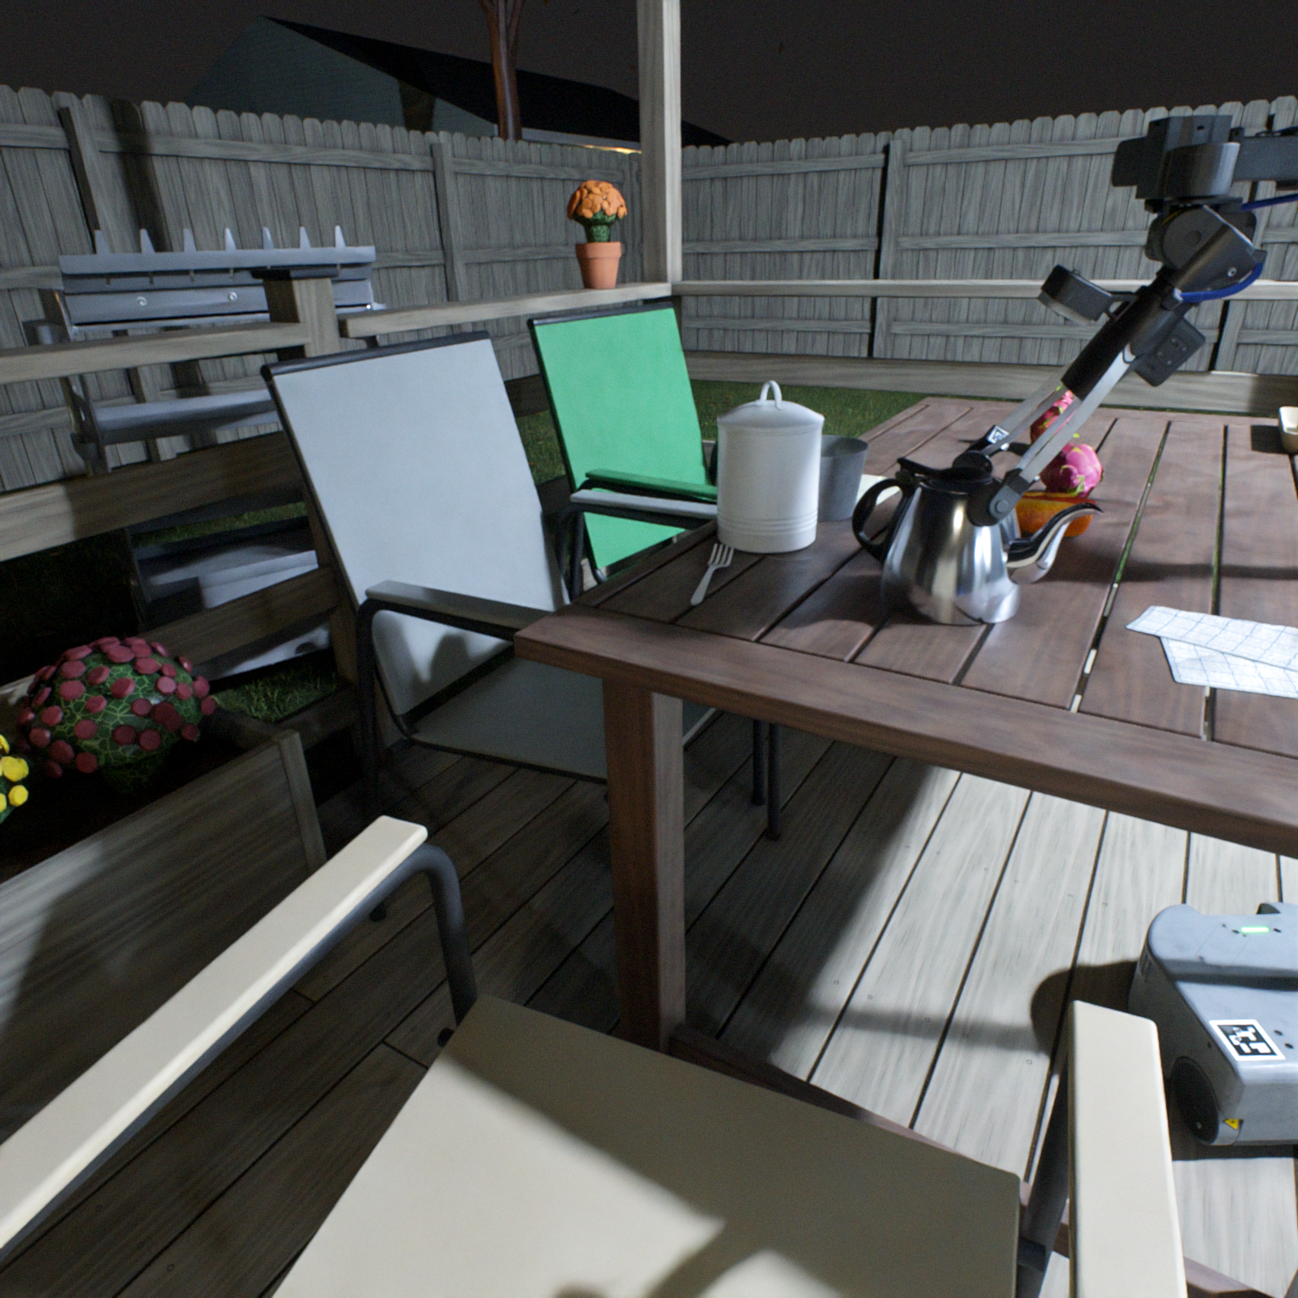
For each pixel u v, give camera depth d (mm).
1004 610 863
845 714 710
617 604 934
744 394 6629
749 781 1937
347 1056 1308
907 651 812
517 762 1274
